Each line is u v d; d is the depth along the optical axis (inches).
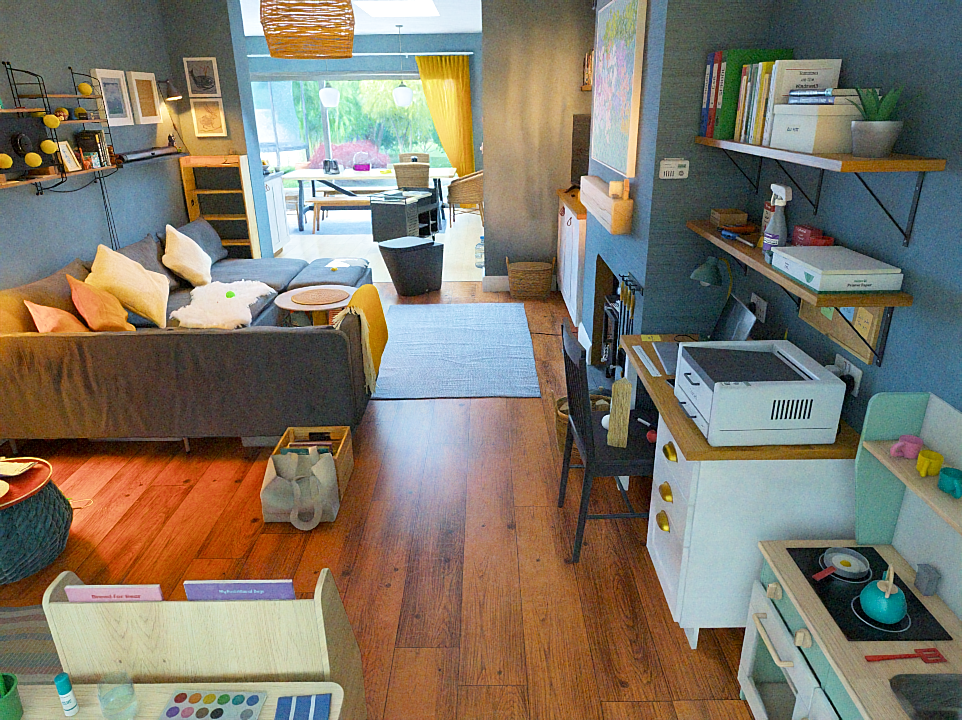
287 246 322.94
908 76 67.70
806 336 89.75
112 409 125.19
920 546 64.69
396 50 392.19
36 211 150.56
